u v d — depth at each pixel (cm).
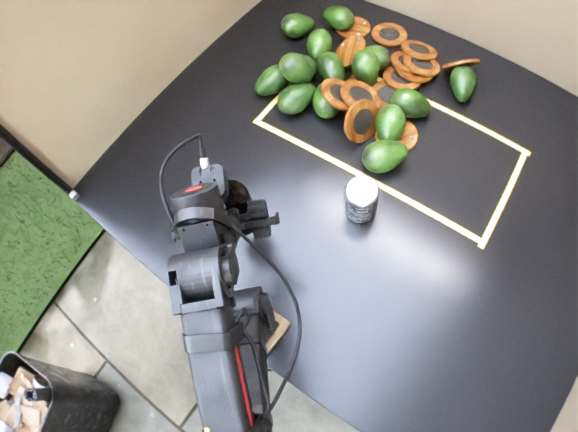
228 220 48.8
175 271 44.1
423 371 67.7
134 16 83.2
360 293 75.4
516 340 67.2
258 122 95.6
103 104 90.4
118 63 87.4
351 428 134.2
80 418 119.5
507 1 81.0
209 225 45.8
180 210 45.7
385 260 77.5
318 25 108.3
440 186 82.5
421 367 68.1
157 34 92.3
